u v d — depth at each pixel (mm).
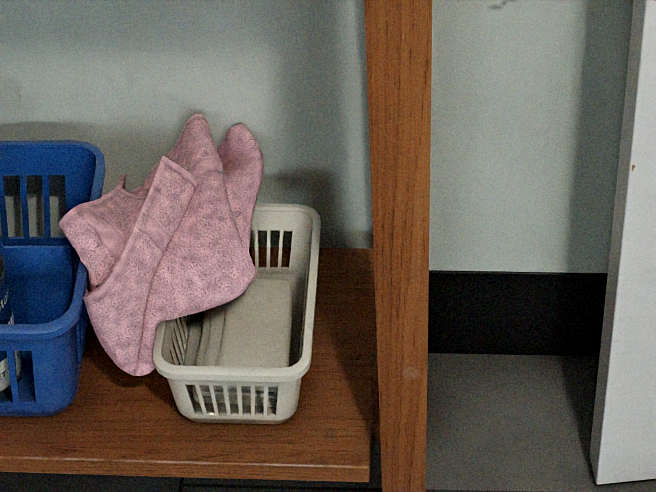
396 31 1158
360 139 1582
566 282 1671
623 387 1526
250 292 1531
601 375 1544
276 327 1501
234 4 1499
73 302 1403
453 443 1657
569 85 1532
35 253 1478
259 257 1603
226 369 1402
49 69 1552
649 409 1546
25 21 1521
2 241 1597
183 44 1528
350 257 1600
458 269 1672
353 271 1587
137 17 1513
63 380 1443
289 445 1446
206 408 1473
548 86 1534
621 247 1426
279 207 1535
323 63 1532
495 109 1553
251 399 1431
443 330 1718
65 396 1458
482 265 1667
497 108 1552
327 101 1558
